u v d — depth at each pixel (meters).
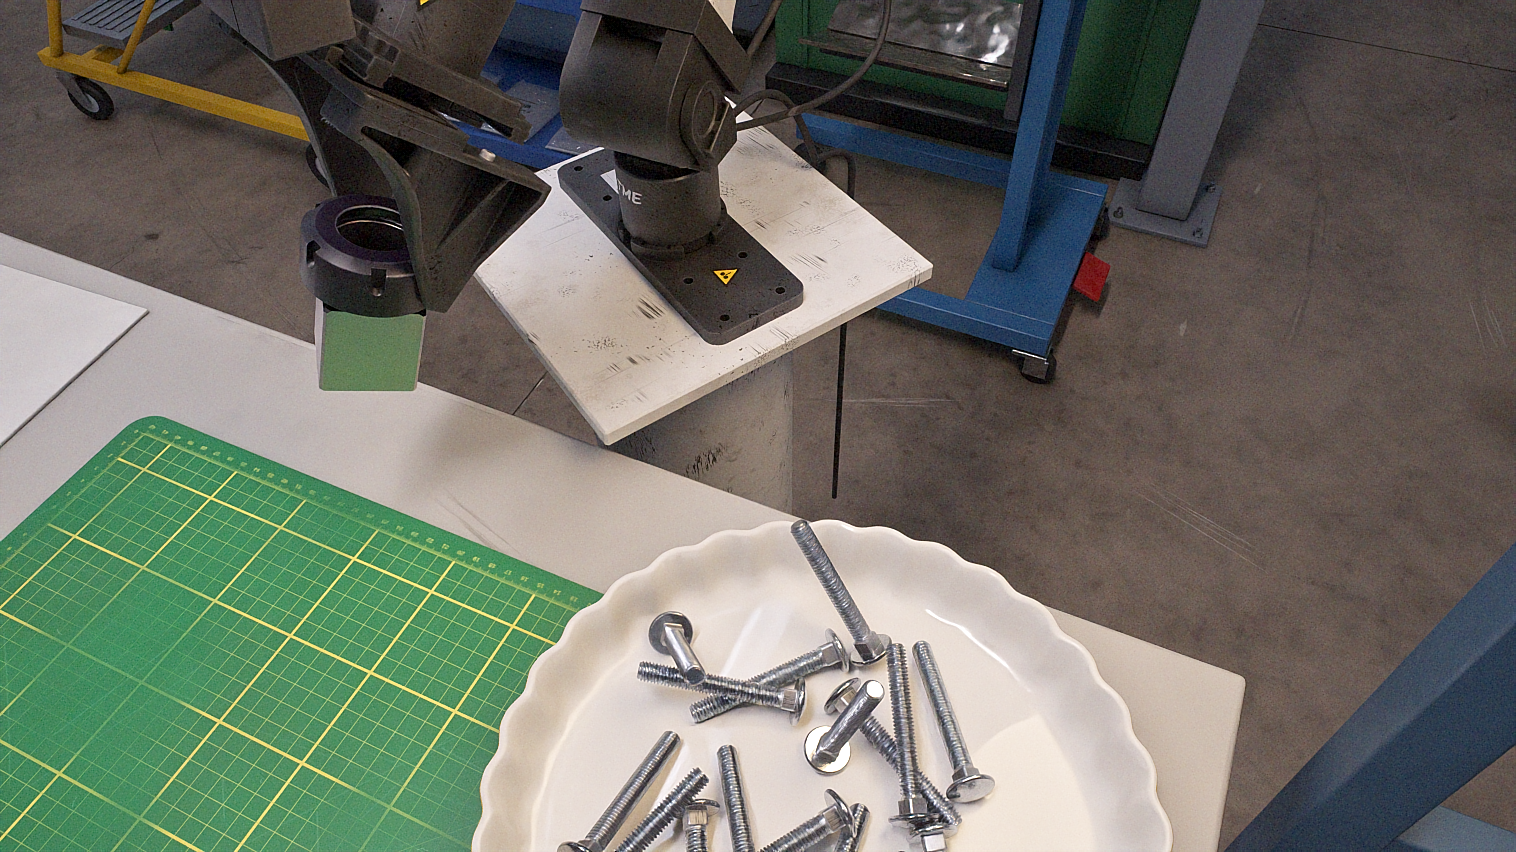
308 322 1.983
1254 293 1.977
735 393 0.692
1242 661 1.489
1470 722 0.362
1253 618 1.533
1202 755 0.479
